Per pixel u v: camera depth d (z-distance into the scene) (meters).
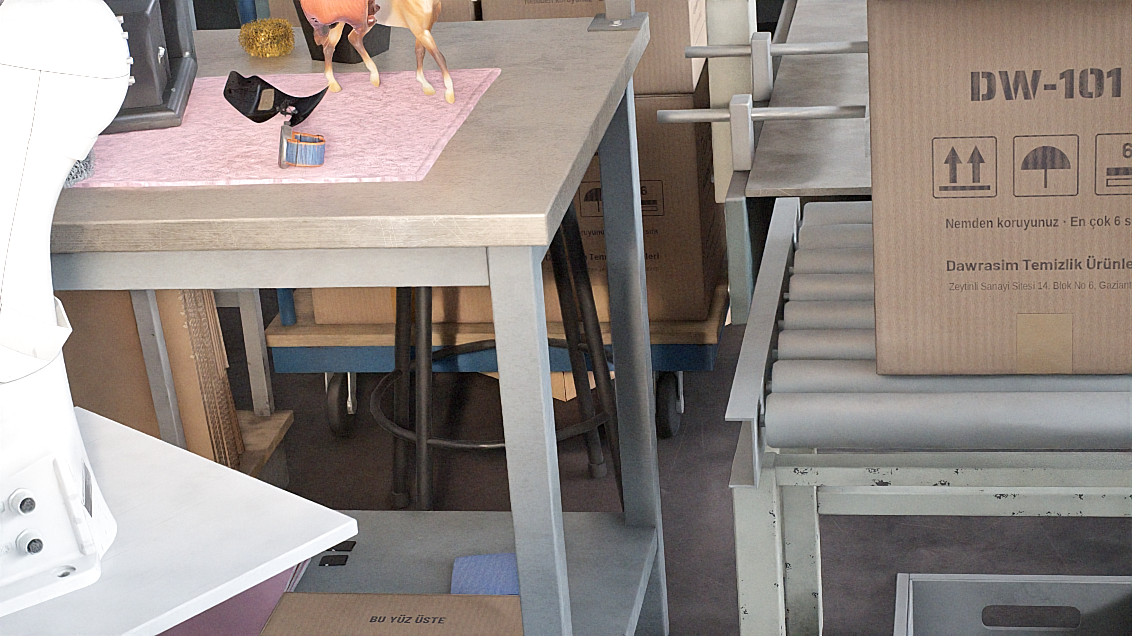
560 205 1.947
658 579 2.704
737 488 2.026
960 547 2.987
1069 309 1.950
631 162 2.508
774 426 1.967
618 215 2.534
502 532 2.693
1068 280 1.940
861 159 2.607
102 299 2.917
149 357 2.920
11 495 1.441
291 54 2.456
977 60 1.880
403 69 2.359
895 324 1.983
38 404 1.454
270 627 2.330
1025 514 2.519
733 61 2.928
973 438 1.940
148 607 1.430
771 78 2.894
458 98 2.221
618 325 2.586
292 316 3.395
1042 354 1.970
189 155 2.107
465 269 1.938
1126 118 1.878
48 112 1.387
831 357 2.096
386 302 3.356
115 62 1.405
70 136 1.405
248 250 1.967
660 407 3.332
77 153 1.419
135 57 2.188
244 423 3.260
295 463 3.401
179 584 1.456
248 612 2.516
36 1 1.387
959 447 1.954
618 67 2.300
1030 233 1.930
